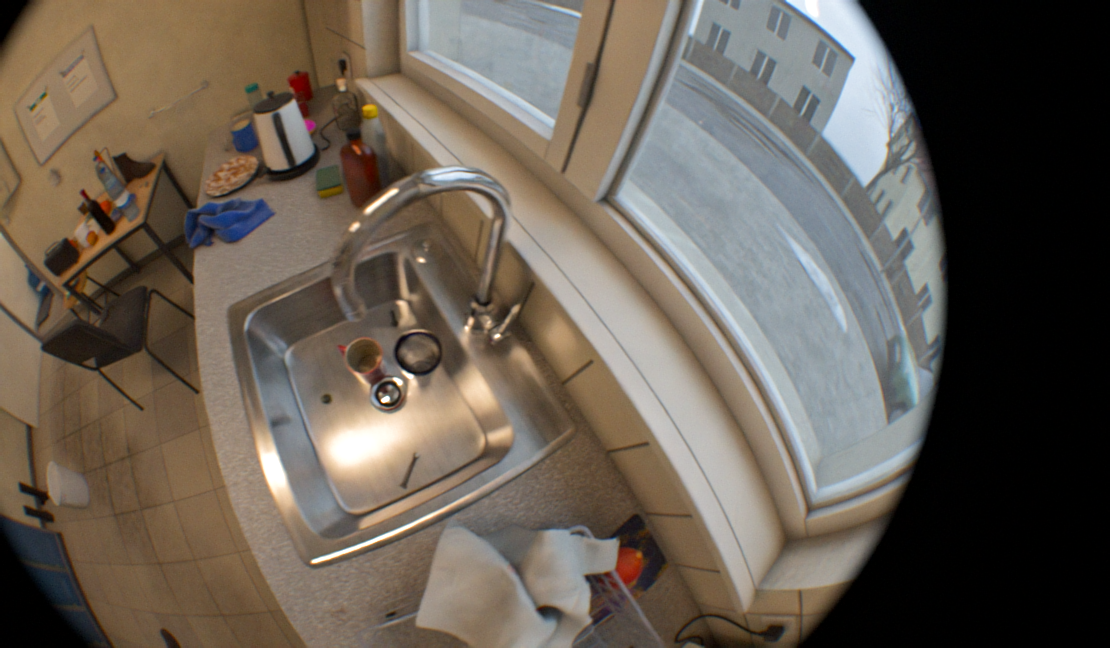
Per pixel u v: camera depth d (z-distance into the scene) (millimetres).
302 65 1456
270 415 479
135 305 1045
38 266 933
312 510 414
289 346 706
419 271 629
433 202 722
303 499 412
